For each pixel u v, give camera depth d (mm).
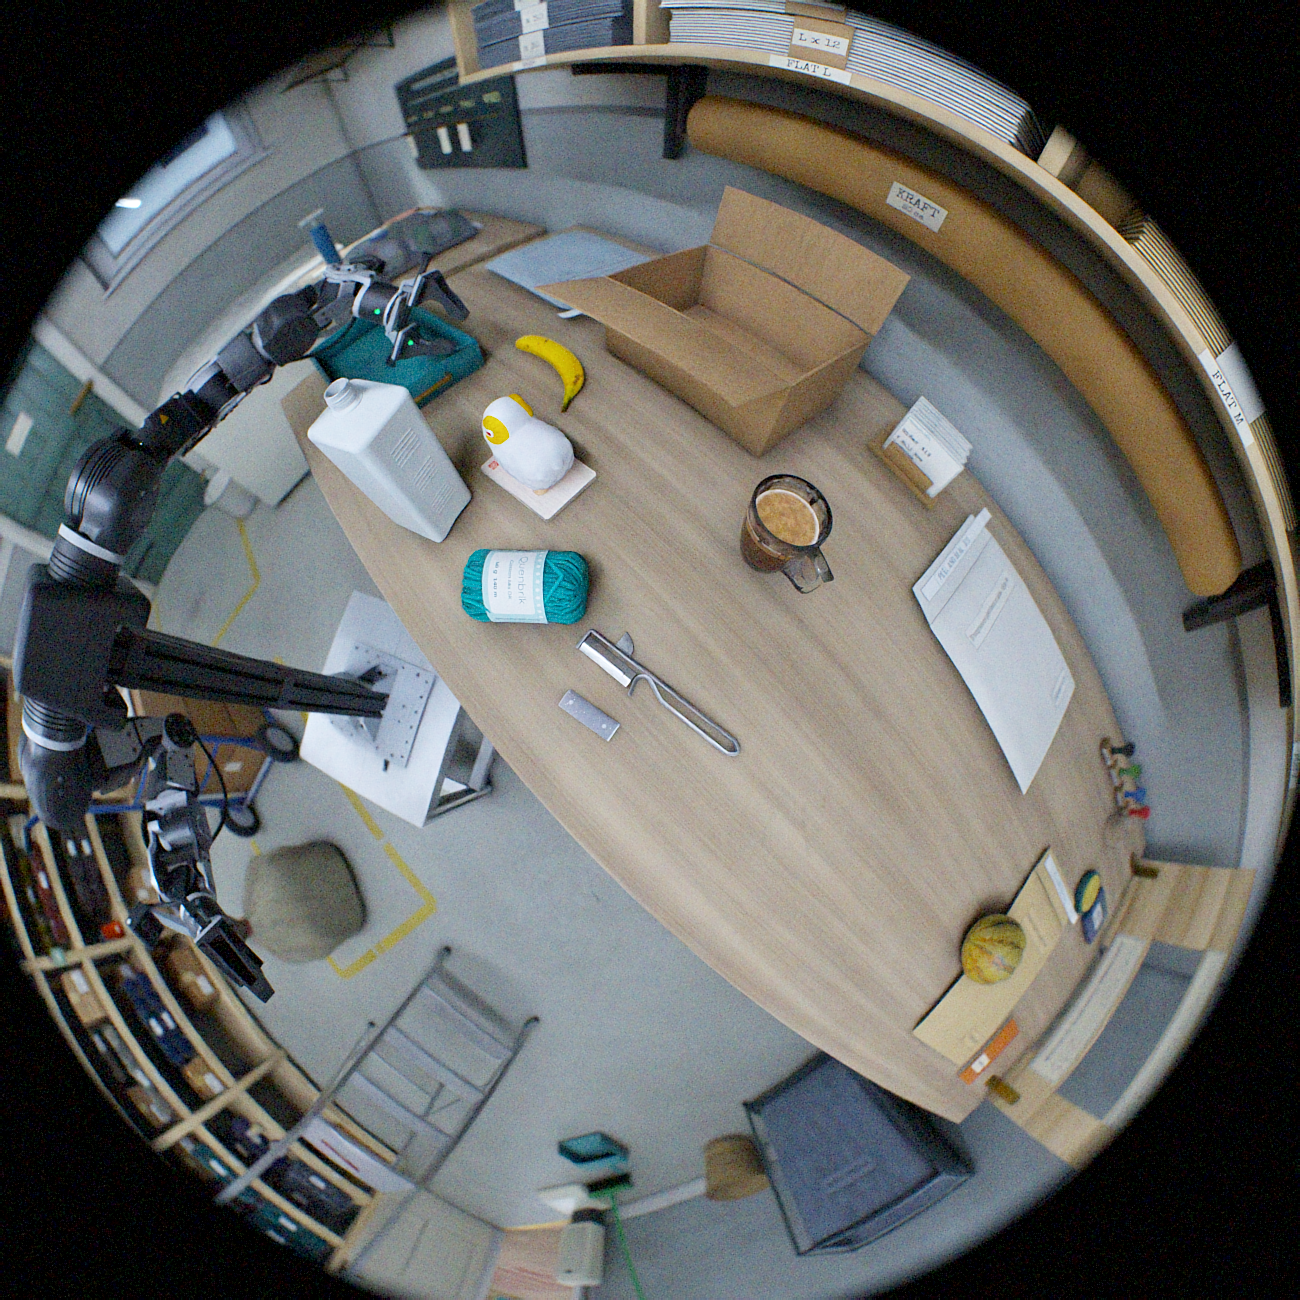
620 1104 979
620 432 441
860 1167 390
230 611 1338
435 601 402
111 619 162
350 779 772
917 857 353
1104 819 343
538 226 631
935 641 398
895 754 375
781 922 344
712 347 309
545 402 451
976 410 374
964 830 356
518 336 480
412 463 303
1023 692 364
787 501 351
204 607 1344
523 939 1133
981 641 376
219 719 970
